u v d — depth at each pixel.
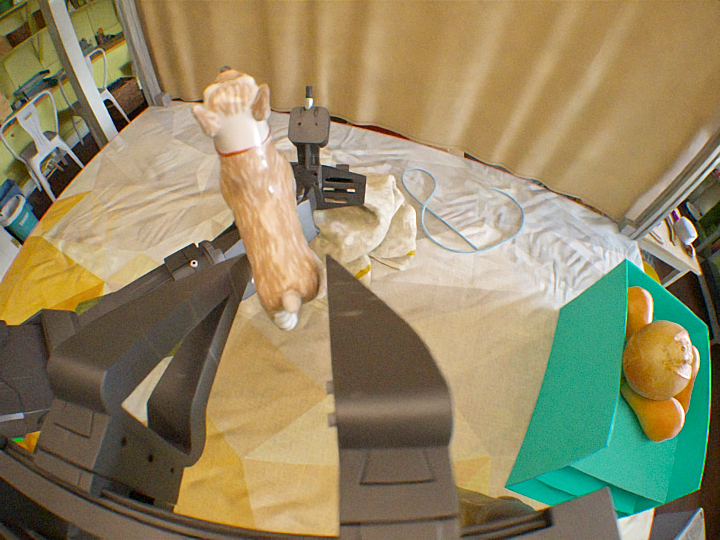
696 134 0.372
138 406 0.362
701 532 0.576
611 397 0.257
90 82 1.305
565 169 0.624
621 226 0.647
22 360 0.137
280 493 0.336
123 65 2.101
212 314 0.094
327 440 0.379
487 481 0.361
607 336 0.323
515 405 0.421
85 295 0.433
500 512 0.182
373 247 0.493
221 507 0.313
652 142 0.464
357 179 0.393
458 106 0.602
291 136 0.326
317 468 0.359
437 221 0.586
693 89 0.313
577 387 0.335
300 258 0.103
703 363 0.287
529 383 0.440
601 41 0.350
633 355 0.243
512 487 0.352
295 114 0.321
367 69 0.589
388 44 0.533
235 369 0.413
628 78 0.380
